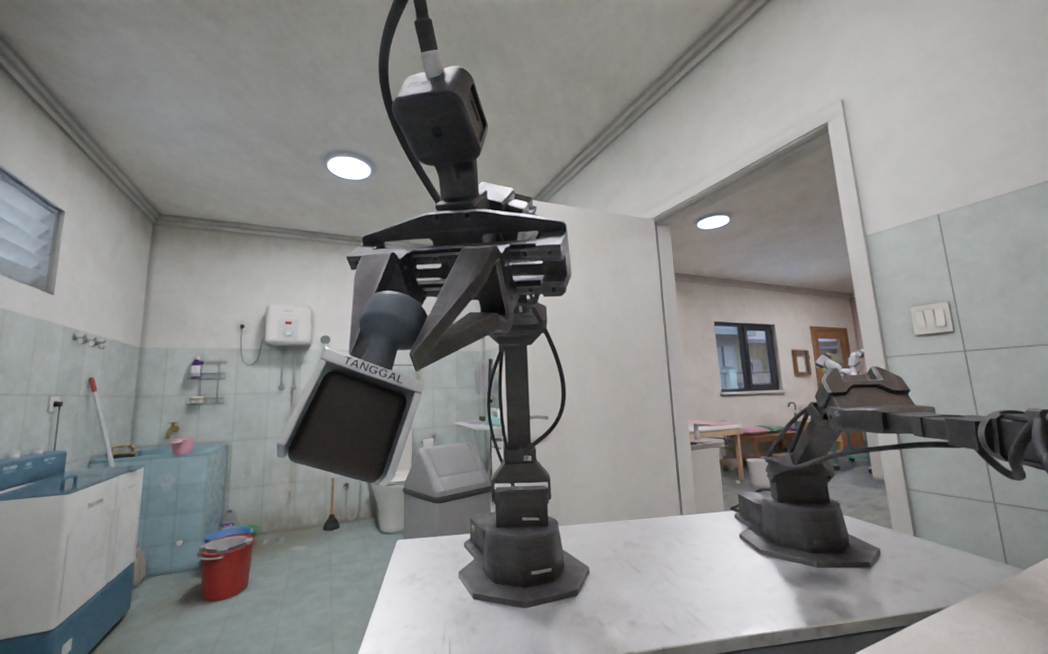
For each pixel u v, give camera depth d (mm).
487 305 256
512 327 646
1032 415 313
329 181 3128
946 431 410
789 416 6594
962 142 1165
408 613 587
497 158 2897
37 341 2200
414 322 202
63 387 2431
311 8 1741
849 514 3563
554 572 654
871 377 587
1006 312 1079
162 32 1829
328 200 3426
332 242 4162
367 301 226
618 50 2009
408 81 249
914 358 1245
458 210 272
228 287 3739
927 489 1209
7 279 1981
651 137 2307
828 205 3848
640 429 2019
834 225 4343
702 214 3954
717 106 1915
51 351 2315
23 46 1876
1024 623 417
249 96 2230
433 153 269
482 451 4470
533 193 3424
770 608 568
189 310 3596
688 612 565
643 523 944
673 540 833
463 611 587
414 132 258
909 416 459
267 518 3601
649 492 1985
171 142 2599
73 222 2473
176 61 1987
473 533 825
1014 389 1063
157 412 3404
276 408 3751
